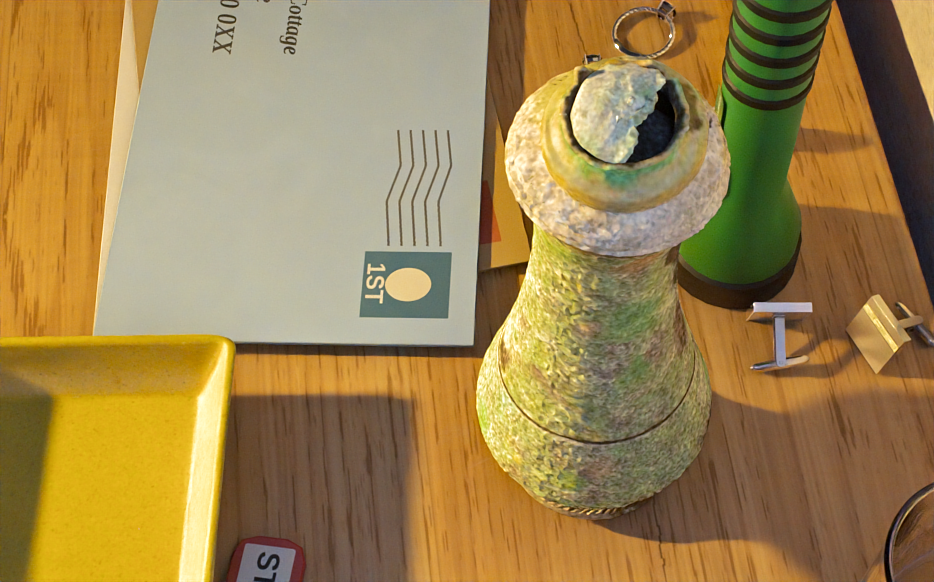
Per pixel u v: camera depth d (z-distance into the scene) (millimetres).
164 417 403
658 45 466
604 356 315
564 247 281
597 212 266
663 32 469
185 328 417
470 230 429
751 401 403
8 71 473
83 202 446
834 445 395
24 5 487
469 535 387
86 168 453
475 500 392
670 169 261
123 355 401
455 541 387
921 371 405
